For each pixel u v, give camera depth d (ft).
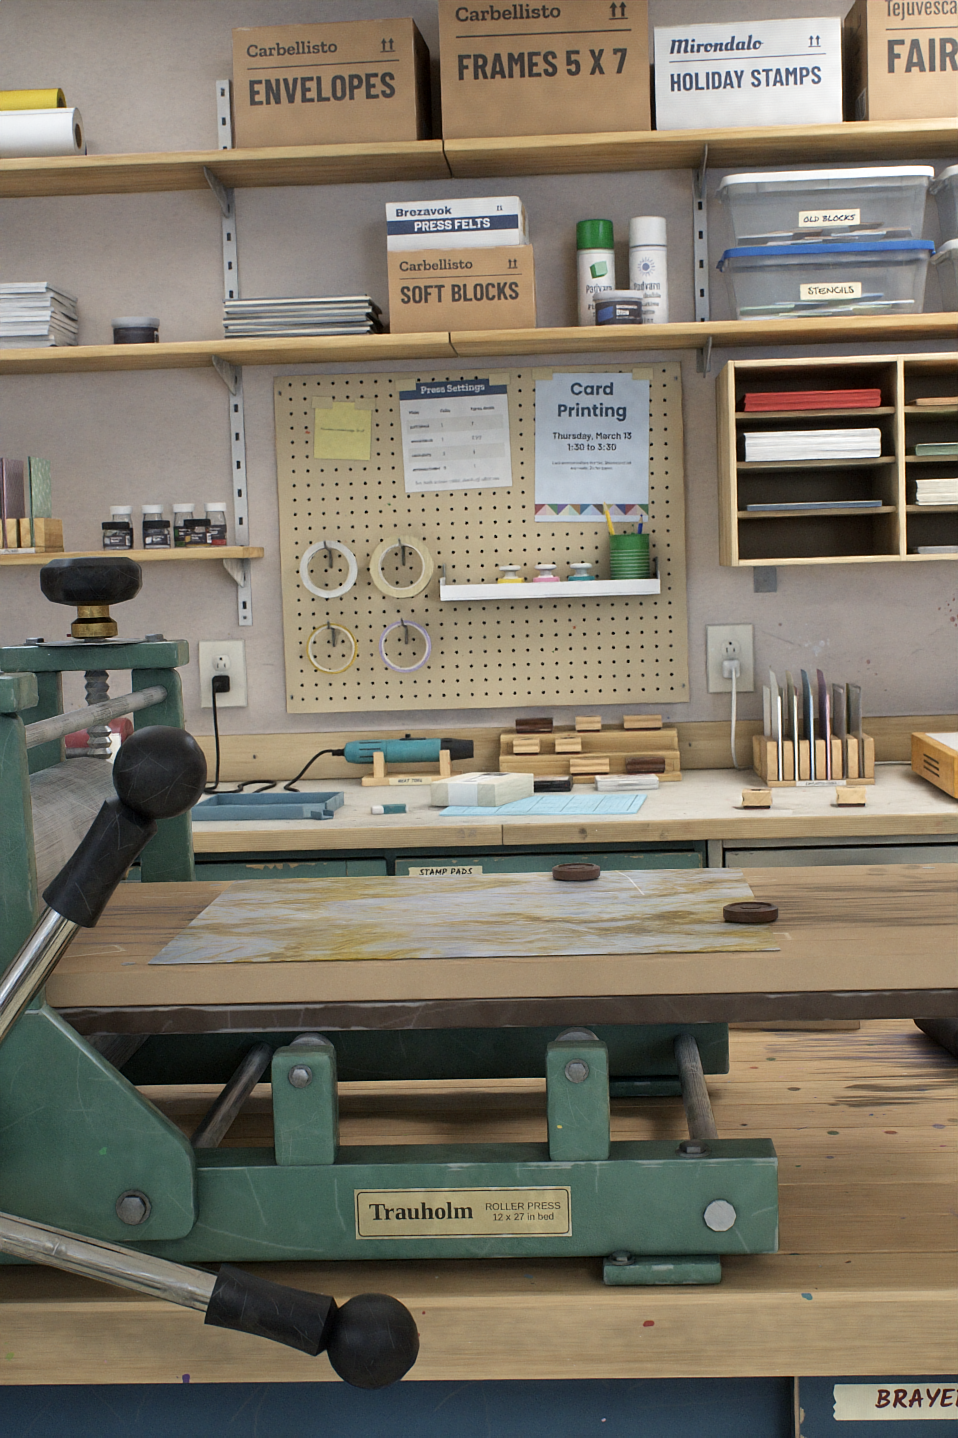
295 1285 3.351
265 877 9.694
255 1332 3.057
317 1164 3.334
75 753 10.689
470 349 11.114
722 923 3.691
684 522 11.540
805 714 10.854
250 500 11.722
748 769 11.550
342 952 3.535
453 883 4.245
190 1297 3.055
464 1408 3.481
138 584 4.494
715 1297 3.259
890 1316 3.246
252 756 11.752
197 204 11.589
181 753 2.967
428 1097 4.494
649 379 11.474
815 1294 3.252
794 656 11.643
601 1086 3.296
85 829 3.916
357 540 11.642
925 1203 3.662
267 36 10.734
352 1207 3.335
